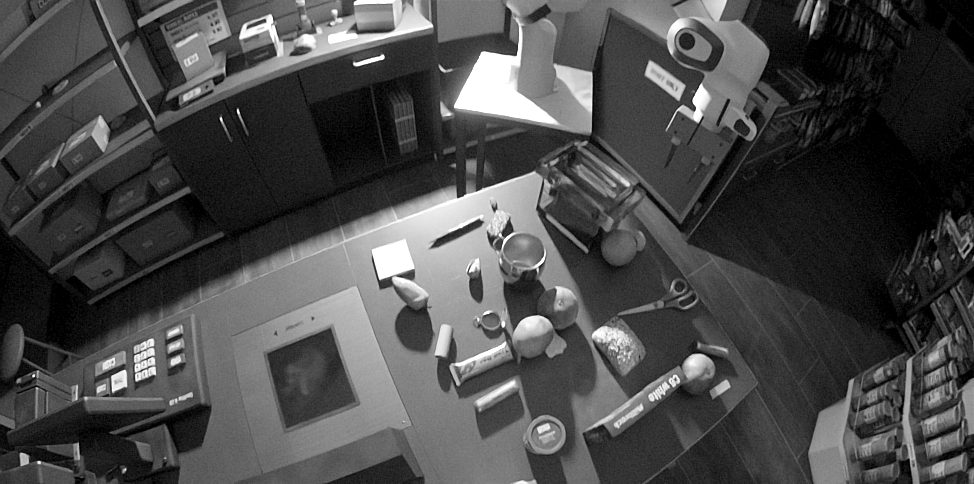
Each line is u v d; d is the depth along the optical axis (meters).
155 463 0.468
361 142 2.160
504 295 0.757
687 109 0.617
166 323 0.661
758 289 1.857
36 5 0.407
